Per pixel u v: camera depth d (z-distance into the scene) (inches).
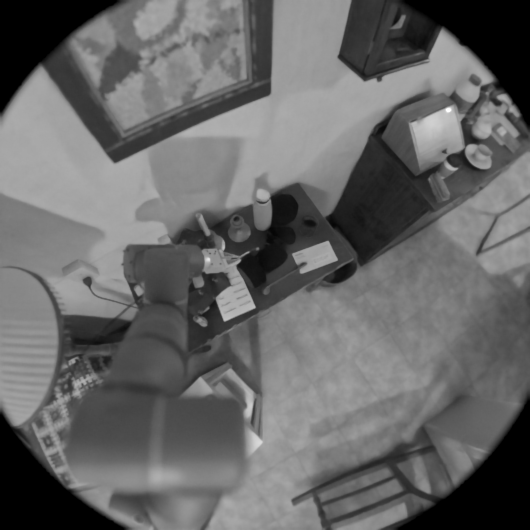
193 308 36.23
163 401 10.19
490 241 72.84
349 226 65.76
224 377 57.12
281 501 53.69
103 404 9.28
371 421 58.94
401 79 33.83
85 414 8.66
